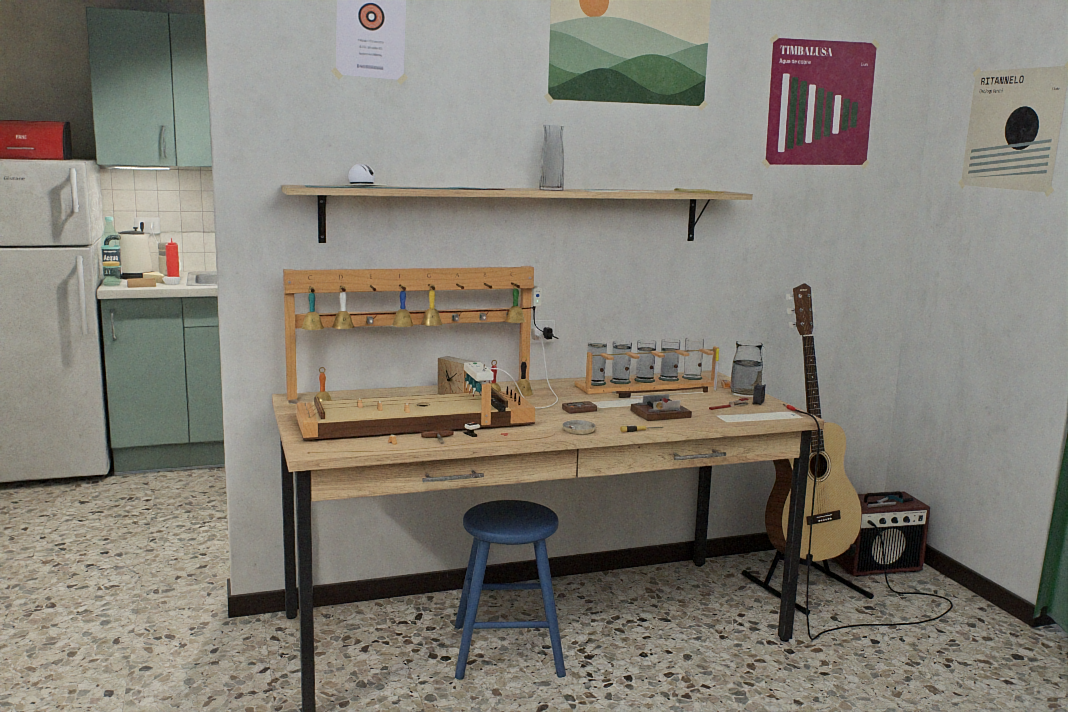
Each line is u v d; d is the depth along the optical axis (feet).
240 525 10.145
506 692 9.035
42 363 13.518
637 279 11.037
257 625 10.144
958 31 11.297
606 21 10.257
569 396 10.155
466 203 10.190
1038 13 10.207
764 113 11.108
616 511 11.616
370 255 9.977
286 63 9.310
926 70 11.699
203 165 14.491
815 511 11.029
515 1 9.899
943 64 11.549
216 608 10.485
